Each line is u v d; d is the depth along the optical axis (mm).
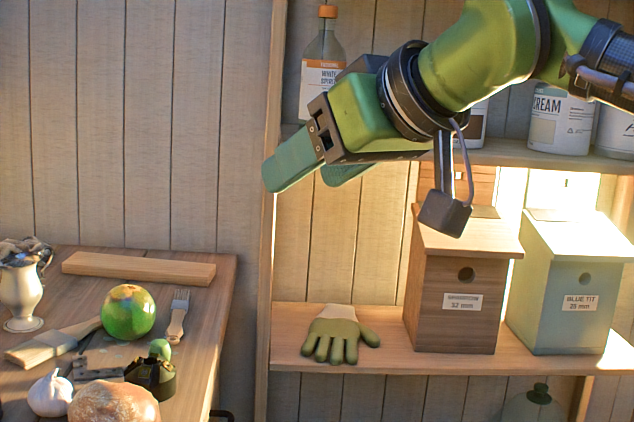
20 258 852
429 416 1369
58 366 750
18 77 1133
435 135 397
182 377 755
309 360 1030
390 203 1238
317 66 982
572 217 1137
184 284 1051
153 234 1226
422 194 1152
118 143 1177
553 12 330
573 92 335
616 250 1041
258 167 1205
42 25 1112
